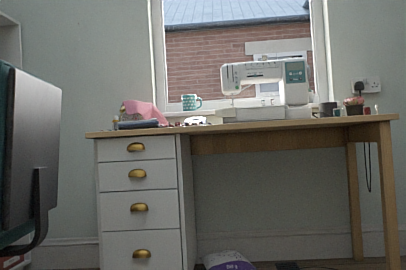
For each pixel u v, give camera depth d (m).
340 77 2.297
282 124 1.713
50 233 2.387
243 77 1.951
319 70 2.405
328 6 2.313
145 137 1.784
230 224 2.317
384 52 2.284
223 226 2.319
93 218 2.372
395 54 2.280
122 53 2.387
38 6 2.430
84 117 2.392
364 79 2.246
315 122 1.704
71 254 2.355
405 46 2.277
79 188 2.382
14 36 2.389
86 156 2.385
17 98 1.028
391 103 2.274
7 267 2.145
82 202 2.379
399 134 2.267
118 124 1.821
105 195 1.789
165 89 2.479
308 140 2.230
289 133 2.238
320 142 2.225
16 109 1.024
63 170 2.392
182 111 2.454
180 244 1.760
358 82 2.228
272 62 1.943
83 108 2.394
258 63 1.948
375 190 2.267
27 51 2.427
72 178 2.387
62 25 2.416
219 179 2.328
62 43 2.413
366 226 2.254
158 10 2.481
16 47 2.386
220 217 2.322
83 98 2.395
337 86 2.297
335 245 2.255
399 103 2.271
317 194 2.288
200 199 2.332
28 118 1.105
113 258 1.779
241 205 2.316
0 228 1.019
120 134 1.759
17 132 1.034
